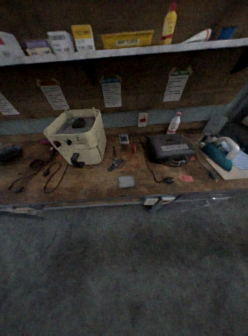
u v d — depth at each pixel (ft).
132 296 2.580
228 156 1.733
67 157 1.839
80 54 1.113
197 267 2.859
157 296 2.559
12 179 1.970
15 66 1.611
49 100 2.036
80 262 3.062
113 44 1.112
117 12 1.262
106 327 2.306
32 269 3.017
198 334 2.189
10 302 2.623
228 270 2.788
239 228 3.411
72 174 1.971
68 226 3.737
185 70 1.759
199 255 3.022
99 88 1.915
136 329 2.269
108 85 1.880
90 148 1.641
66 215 4.003
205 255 3.014
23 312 2.507
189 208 3.212
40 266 3.051
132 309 2.449
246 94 2.193
